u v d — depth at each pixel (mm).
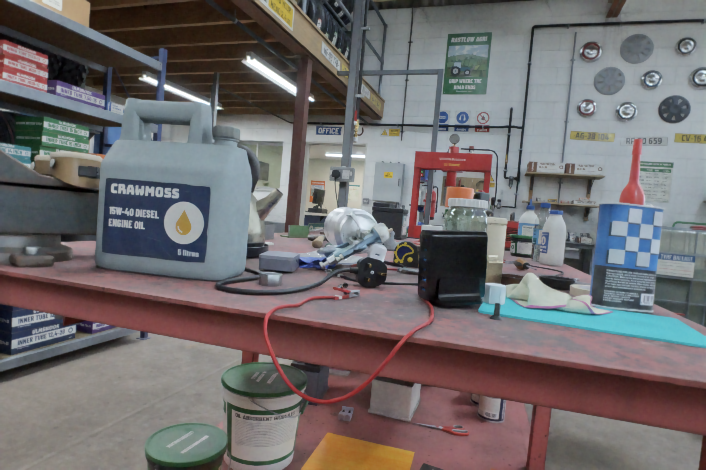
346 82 5043
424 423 1751
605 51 5670
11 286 628
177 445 1100
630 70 5584
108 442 1773
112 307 580
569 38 5801
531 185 5950
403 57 6508
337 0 4715
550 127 5894
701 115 5350
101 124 3086
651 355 444
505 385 447
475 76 6185
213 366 2705
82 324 2754
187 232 639
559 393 433
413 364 472
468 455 1535
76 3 2506
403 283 773
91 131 6066
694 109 5372
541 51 5912
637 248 690
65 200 721
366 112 6234
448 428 1702
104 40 2562
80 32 2414
